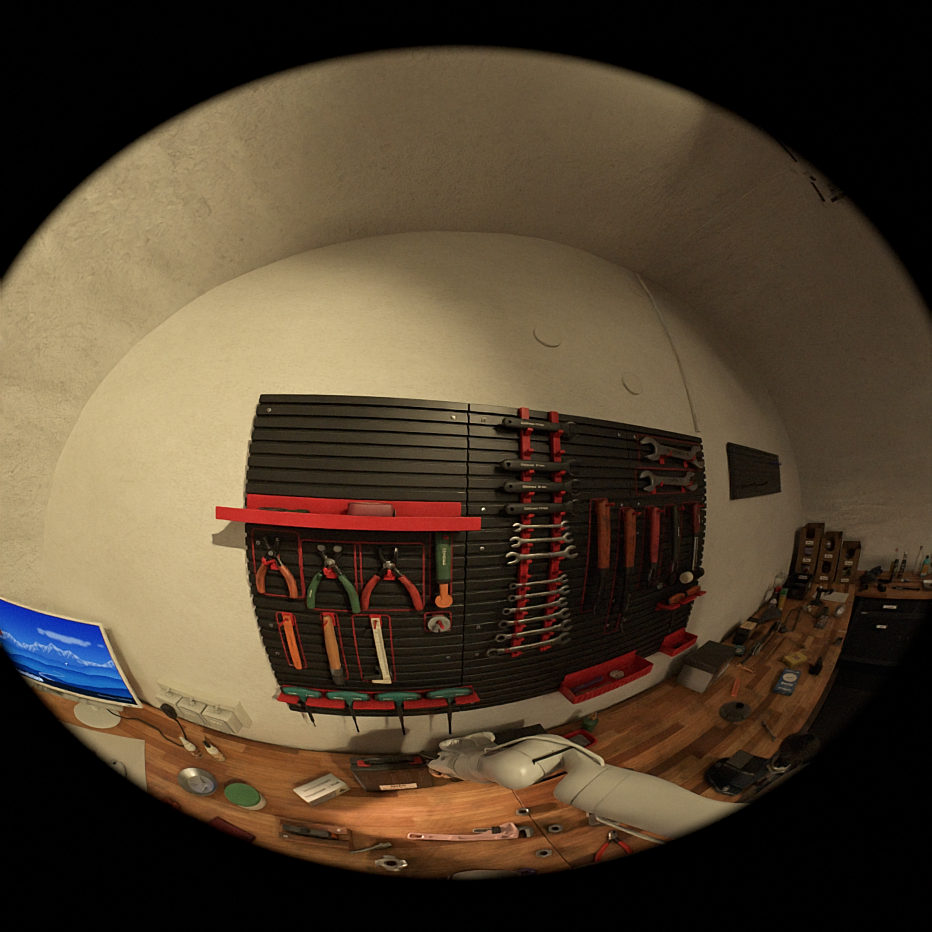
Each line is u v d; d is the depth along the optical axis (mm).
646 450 661
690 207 385
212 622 375
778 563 993
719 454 819
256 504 427
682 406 784
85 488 306
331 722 378
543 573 545
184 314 443
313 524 384
